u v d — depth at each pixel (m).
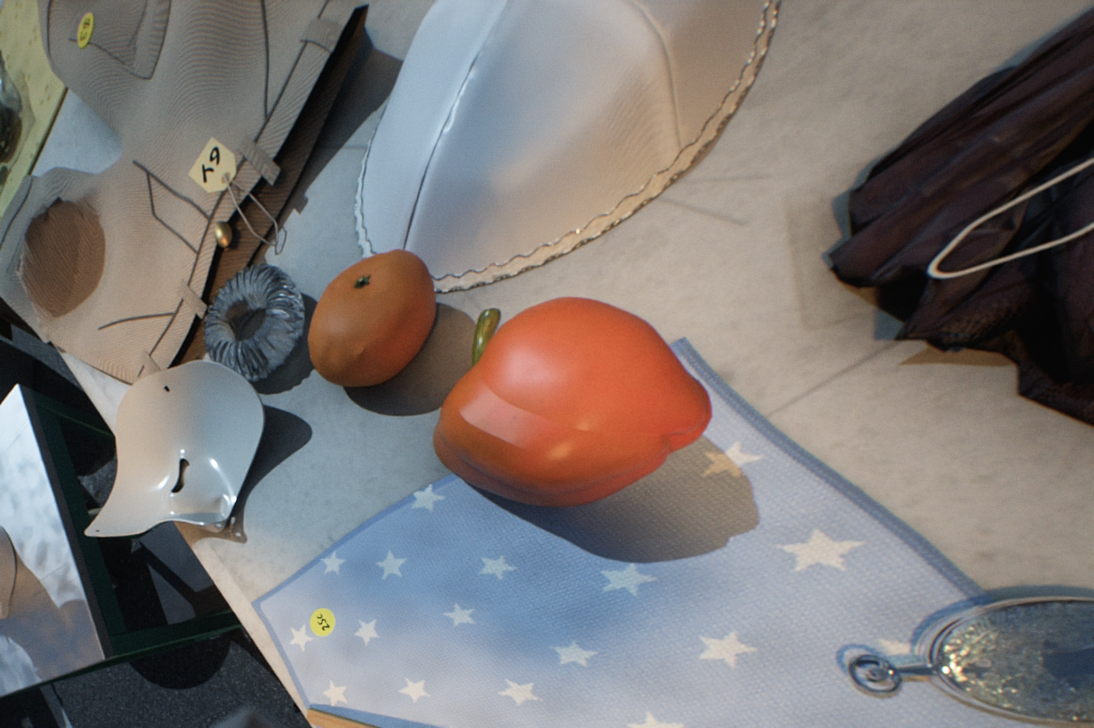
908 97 0.121
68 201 0.290
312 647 0.244
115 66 0.272
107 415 0.342
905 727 0.128
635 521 0.160
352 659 0.231
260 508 0.261
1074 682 0.106
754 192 0.139
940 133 0.111
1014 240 0.107
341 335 0.177
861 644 0.132
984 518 0.118
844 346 0.130
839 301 0.130
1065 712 0.107
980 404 0.118
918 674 0.122
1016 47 0.111
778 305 0.137
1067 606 0.106
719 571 0.148
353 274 0.177
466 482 0.192
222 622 0.580
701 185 0.146
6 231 0.363
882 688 0.130
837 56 0.128
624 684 0.165
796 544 0.138
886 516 0.127
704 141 0.143
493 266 0.178
